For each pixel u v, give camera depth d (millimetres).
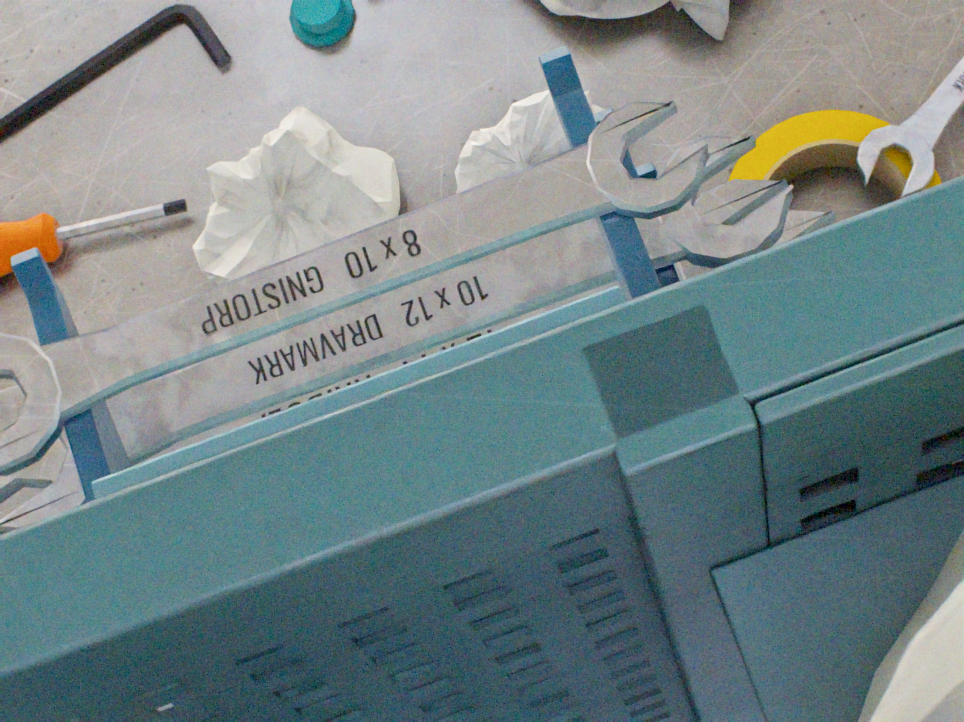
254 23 1324
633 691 616
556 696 593
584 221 412
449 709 559
